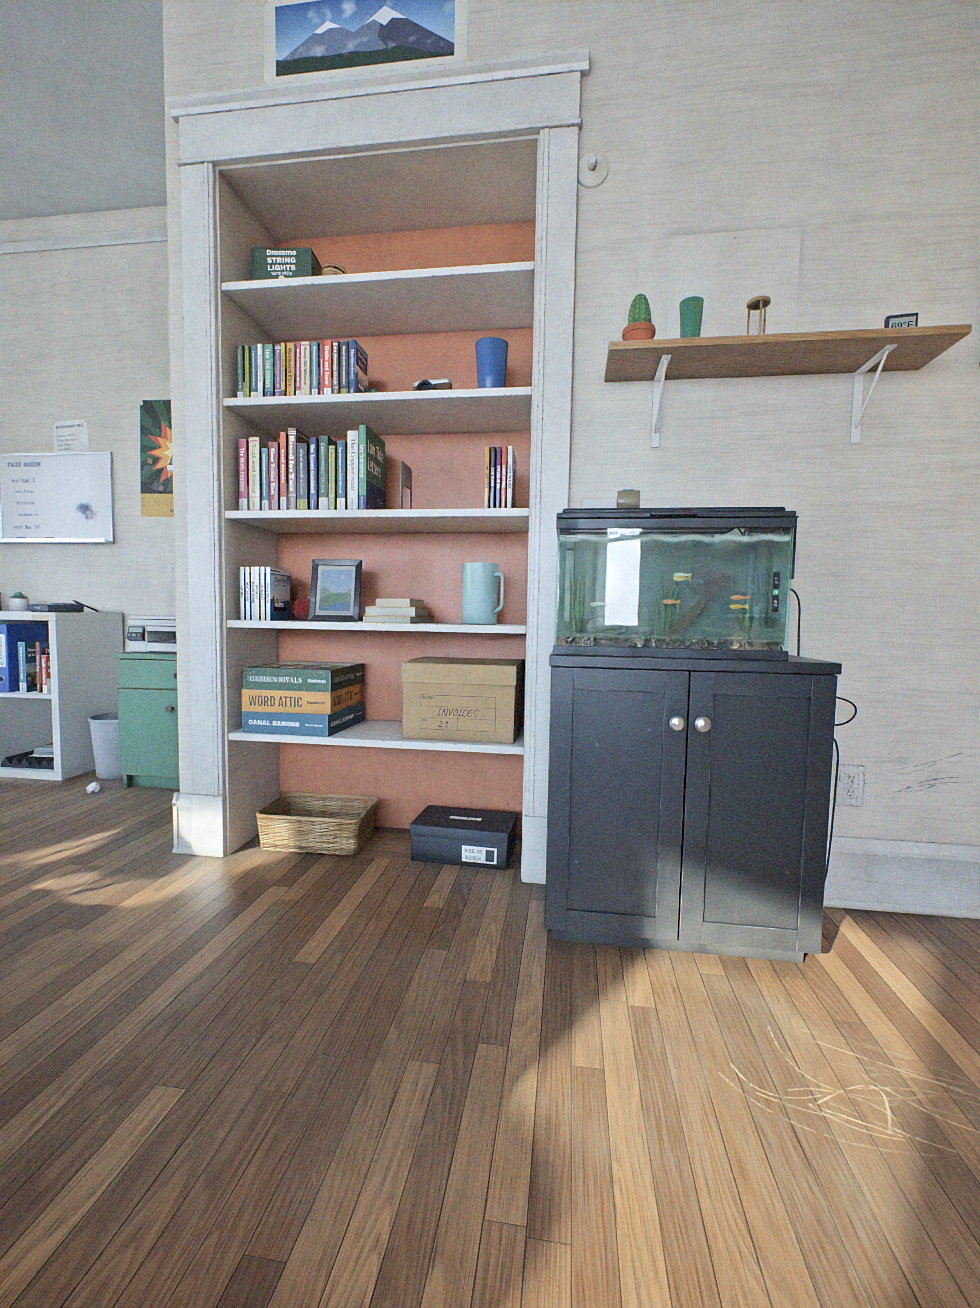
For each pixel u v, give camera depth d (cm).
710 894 129.9
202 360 173.2
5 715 274.8
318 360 176.4
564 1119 89.9
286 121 164.7
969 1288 67.9
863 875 157.5
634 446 159.3
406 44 160.3
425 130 159.4
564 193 155.4
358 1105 91.8
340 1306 65.1
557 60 151.8
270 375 178.0
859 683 155.3
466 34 157.9
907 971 129.7
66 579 301.4
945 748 153.4
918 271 146.5
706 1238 72.9
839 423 151.6
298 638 212.2
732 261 152.5
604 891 133.2
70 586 301.3
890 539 151.8
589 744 131.4
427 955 132.6
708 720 123.7
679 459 157.9
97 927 141.9
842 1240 73.0
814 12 145.8
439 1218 74.8
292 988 120.1
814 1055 104.1
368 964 128.8
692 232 153.4
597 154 154.5
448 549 202.0
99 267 286.6
